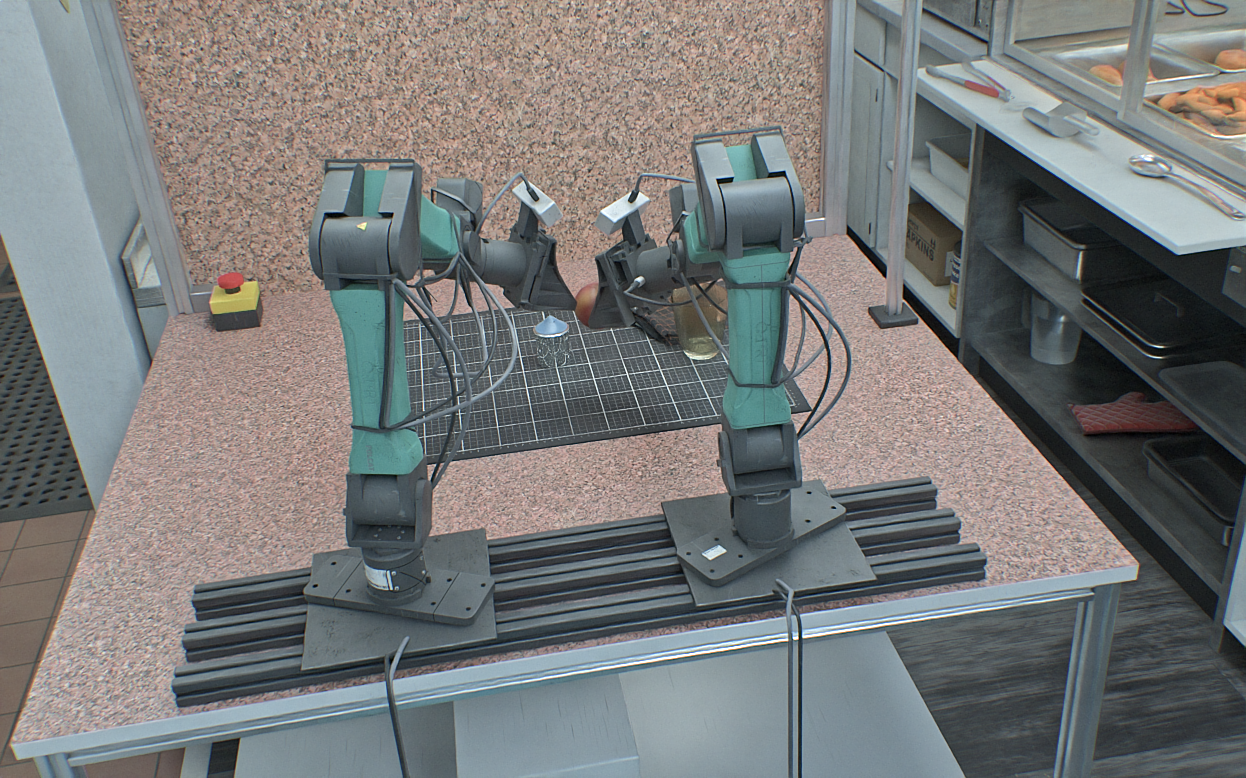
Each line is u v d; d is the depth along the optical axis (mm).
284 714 1278
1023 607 1374
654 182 2141
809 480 1470
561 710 1795
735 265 1211
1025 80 2897
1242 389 2568
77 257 2005
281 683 1261
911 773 1974
